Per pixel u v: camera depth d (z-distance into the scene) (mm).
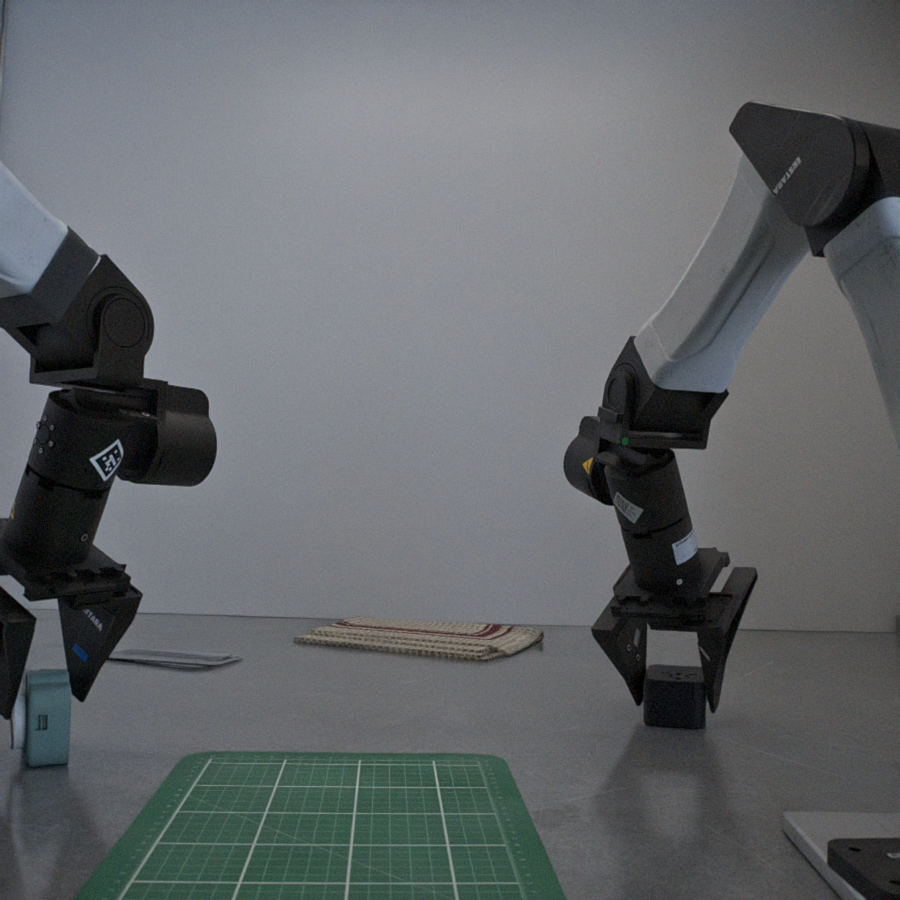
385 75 1431
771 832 540
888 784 633
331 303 1419
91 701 830
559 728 777
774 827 548
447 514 1397
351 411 1410
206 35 1447
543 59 1421
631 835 533
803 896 452
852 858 443
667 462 762
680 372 711
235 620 1359
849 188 523
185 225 1435
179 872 460
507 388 1401
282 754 672
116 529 1418
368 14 1437
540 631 1225
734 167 1401
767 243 632
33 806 555
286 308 1422
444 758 672
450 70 1427
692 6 1415
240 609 1404
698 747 724
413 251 1417
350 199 1425
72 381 660
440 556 1394
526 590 1386
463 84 1425
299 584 1402
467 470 1398
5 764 636
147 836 506
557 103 1417
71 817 539
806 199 554
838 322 1383
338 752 681
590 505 1388
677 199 1403
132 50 1452
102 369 617
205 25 1448
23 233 589
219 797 575
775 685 967
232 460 1415
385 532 1400
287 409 1415
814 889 460
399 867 474
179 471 687
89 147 1448
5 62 1460
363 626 1251
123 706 815
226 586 1407
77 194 1445
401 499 1401
